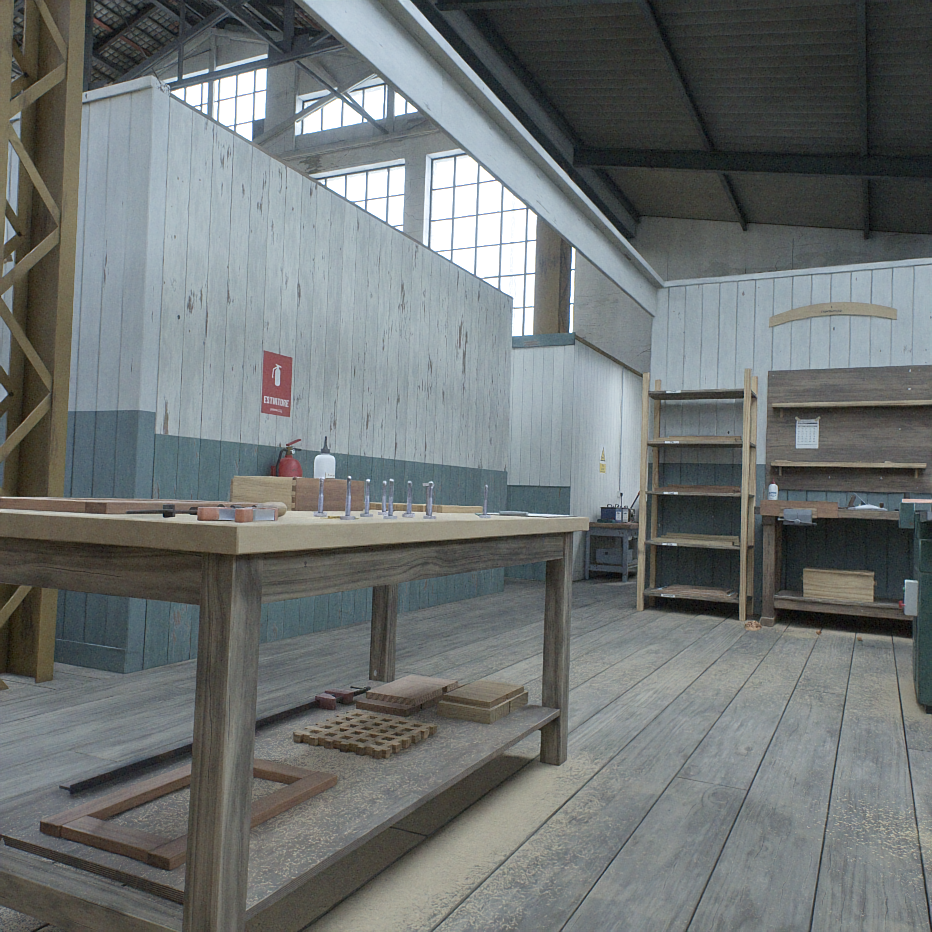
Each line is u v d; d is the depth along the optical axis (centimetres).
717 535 657.9
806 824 224.8
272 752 211.8
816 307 647.0
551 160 455.8
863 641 541.8
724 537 655.5
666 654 466.6
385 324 565.4
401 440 586.8
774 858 202.4
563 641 266.0
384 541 159.9
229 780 128.2
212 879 127.0
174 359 396.3
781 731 316.3
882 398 623.0
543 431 872.9
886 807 240.5
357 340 535.2
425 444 618.3
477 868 190.2
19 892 146.3
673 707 346.4
